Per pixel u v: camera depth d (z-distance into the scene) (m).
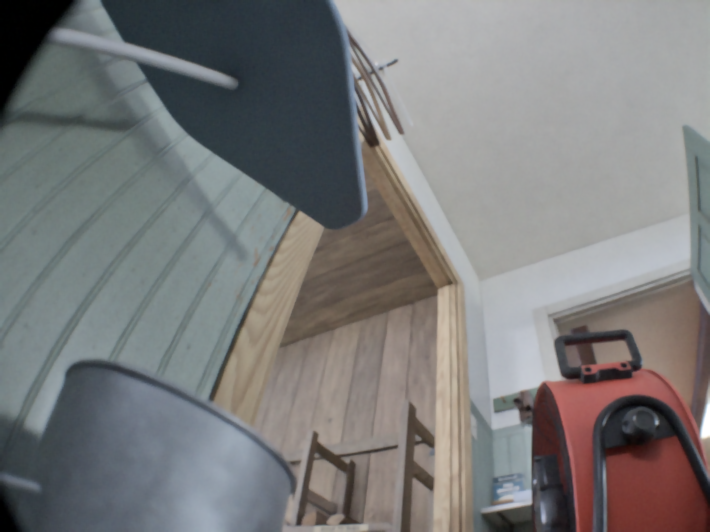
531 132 2.367
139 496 0.194
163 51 0.538
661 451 0.558
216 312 0.721
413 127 2.382
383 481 2.283
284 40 0.557
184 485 0.220
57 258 0.413
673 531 0.481
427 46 2.029
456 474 1.580
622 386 0.715
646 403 0.609
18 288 0.339
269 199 0.984
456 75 2.147
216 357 0.689
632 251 2.661
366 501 2.227
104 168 0.518
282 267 0.934
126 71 0.569
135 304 0.545
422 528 1.968
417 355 2.901
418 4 1.852
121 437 0.210
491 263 3.057
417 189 2.340
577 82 2.115
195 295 0.680
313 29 0.547
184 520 0.207
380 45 2.027
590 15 1.808
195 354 0.642
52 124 0.404
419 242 2.231
